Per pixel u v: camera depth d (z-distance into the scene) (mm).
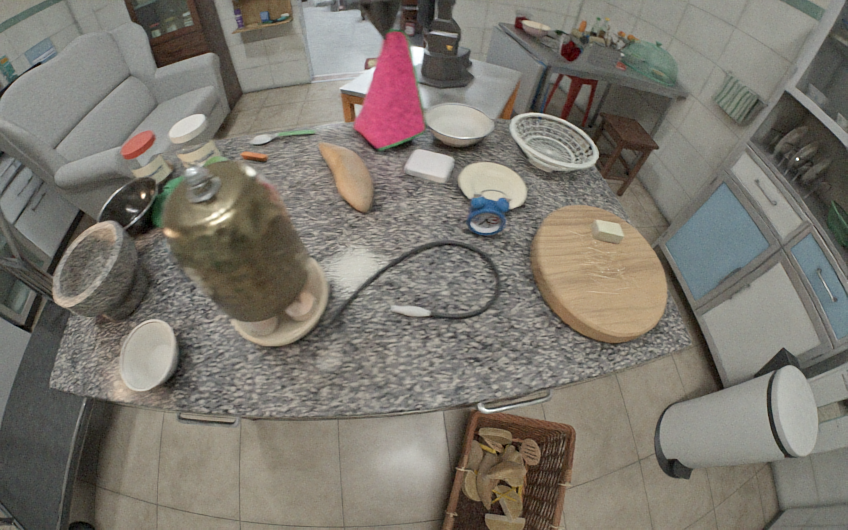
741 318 849
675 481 801
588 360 349
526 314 388
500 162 568
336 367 344
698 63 1124
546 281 383
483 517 807
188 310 374
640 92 1661
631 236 429
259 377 331
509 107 1043
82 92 1095
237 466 874
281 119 2134
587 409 1021
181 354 337
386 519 812
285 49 2198
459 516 809
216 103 1806
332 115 2147
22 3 723
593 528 752
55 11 1055
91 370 303
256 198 216
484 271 425
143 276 385
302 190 512
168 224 191
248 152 560
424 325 378
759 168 720
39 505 406
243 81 2362
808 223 534
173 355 298
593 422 989
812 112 439
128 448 830
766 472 705
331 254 436
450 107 617
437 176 516
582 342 364
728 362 897
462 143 556
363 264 427
